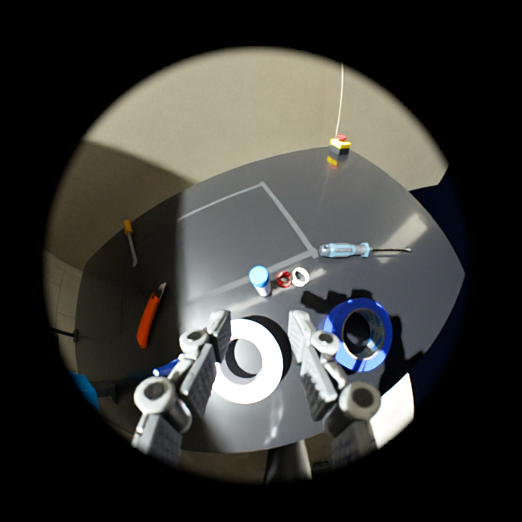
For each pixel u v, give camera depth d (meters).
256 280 0.165
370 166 0.395
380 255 0.241
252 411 0.163
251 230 0.322
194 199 0.431
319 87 0.301
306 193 0.354
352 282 0.230
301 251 0.276
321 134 0.540
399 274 0.215
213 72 0.201
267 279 0.167
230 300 0.254
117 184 0.407
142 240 0.391
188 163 0.505
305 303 0.230
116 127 0.212
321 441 0.459
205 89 0.258
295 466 0.106
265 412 0.159
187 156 0.476
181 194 0.469
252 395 0.154
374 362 0.137
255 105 0.369
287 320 0.223
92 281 0.374
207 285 0.276
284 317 0.226
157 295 0.271
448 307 0.142
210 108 0.335
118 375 0.201
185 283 0.287
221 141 0.474
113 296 0.311
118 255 0.392
